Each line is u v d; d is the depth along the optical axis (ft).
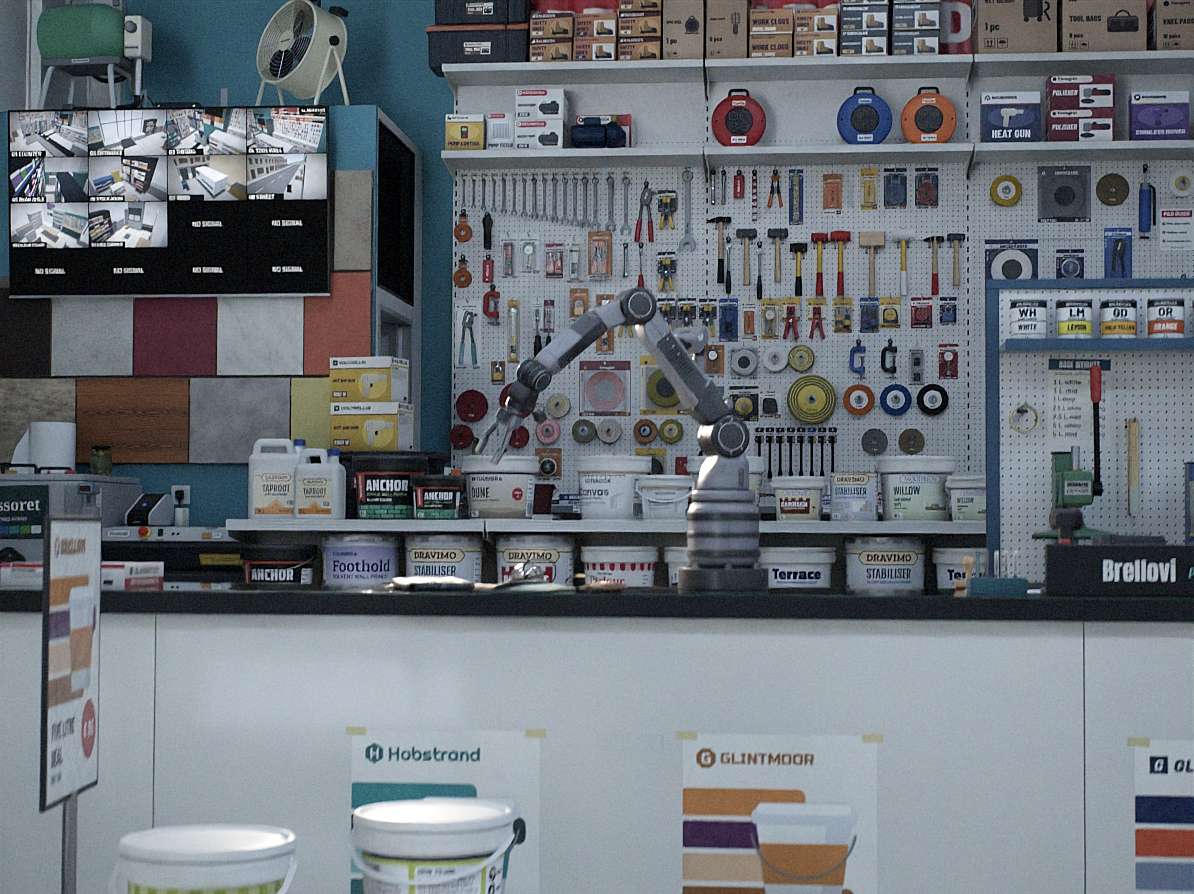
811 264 32.402
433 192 33.359
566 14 31.792
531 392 14.672
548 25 31.813
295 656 14.250
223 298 29.756
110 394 29.862
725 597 13.874
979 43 31.136
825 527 24.821
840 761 13.846
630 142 32.228
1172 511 20.726
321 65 30.524
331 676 14.219
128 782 14.330
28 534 27.011
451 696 14.130
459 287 32.948
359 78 33.564
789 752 13.882
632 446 32.560
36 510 27.015
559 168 32.870
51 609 9.321
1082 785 13.681
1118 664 13.692
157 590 15.291
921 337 32.181
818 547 25.751
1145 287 20.799
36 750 14.405
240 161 29.510
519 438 32.631
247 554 25.719
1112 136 31.011
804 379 32.116
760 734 13.908
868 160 32.032
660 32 31.674
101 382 29.883
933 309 32.181
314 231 29.429
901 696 13.825
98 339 29.917
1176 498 20.728
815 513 25.364
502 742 14.079
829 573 25.231
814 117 32.499
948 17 32.490
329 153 29.400
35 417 29.961
